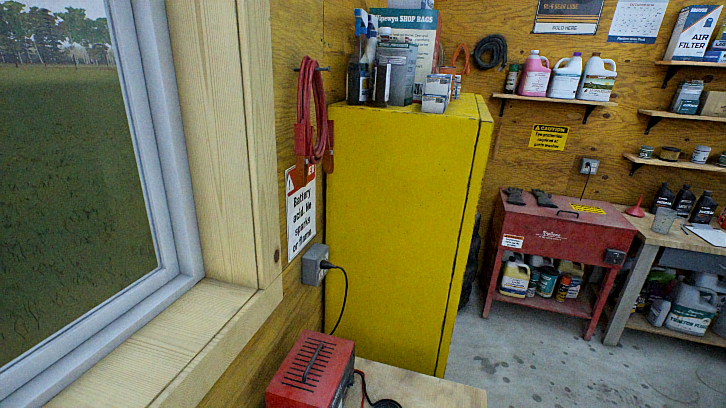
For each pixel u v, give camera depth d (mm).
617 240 2204
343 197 1172
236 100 684
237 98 682
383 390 1036
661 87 2340
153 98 692
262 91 712
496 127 2708
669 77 2283
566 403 2037
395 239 1178
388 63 1024
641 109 2417
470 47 2557
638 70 2342
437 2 2508
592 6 2281
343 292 1320
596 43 2349
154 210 751
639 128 2460
